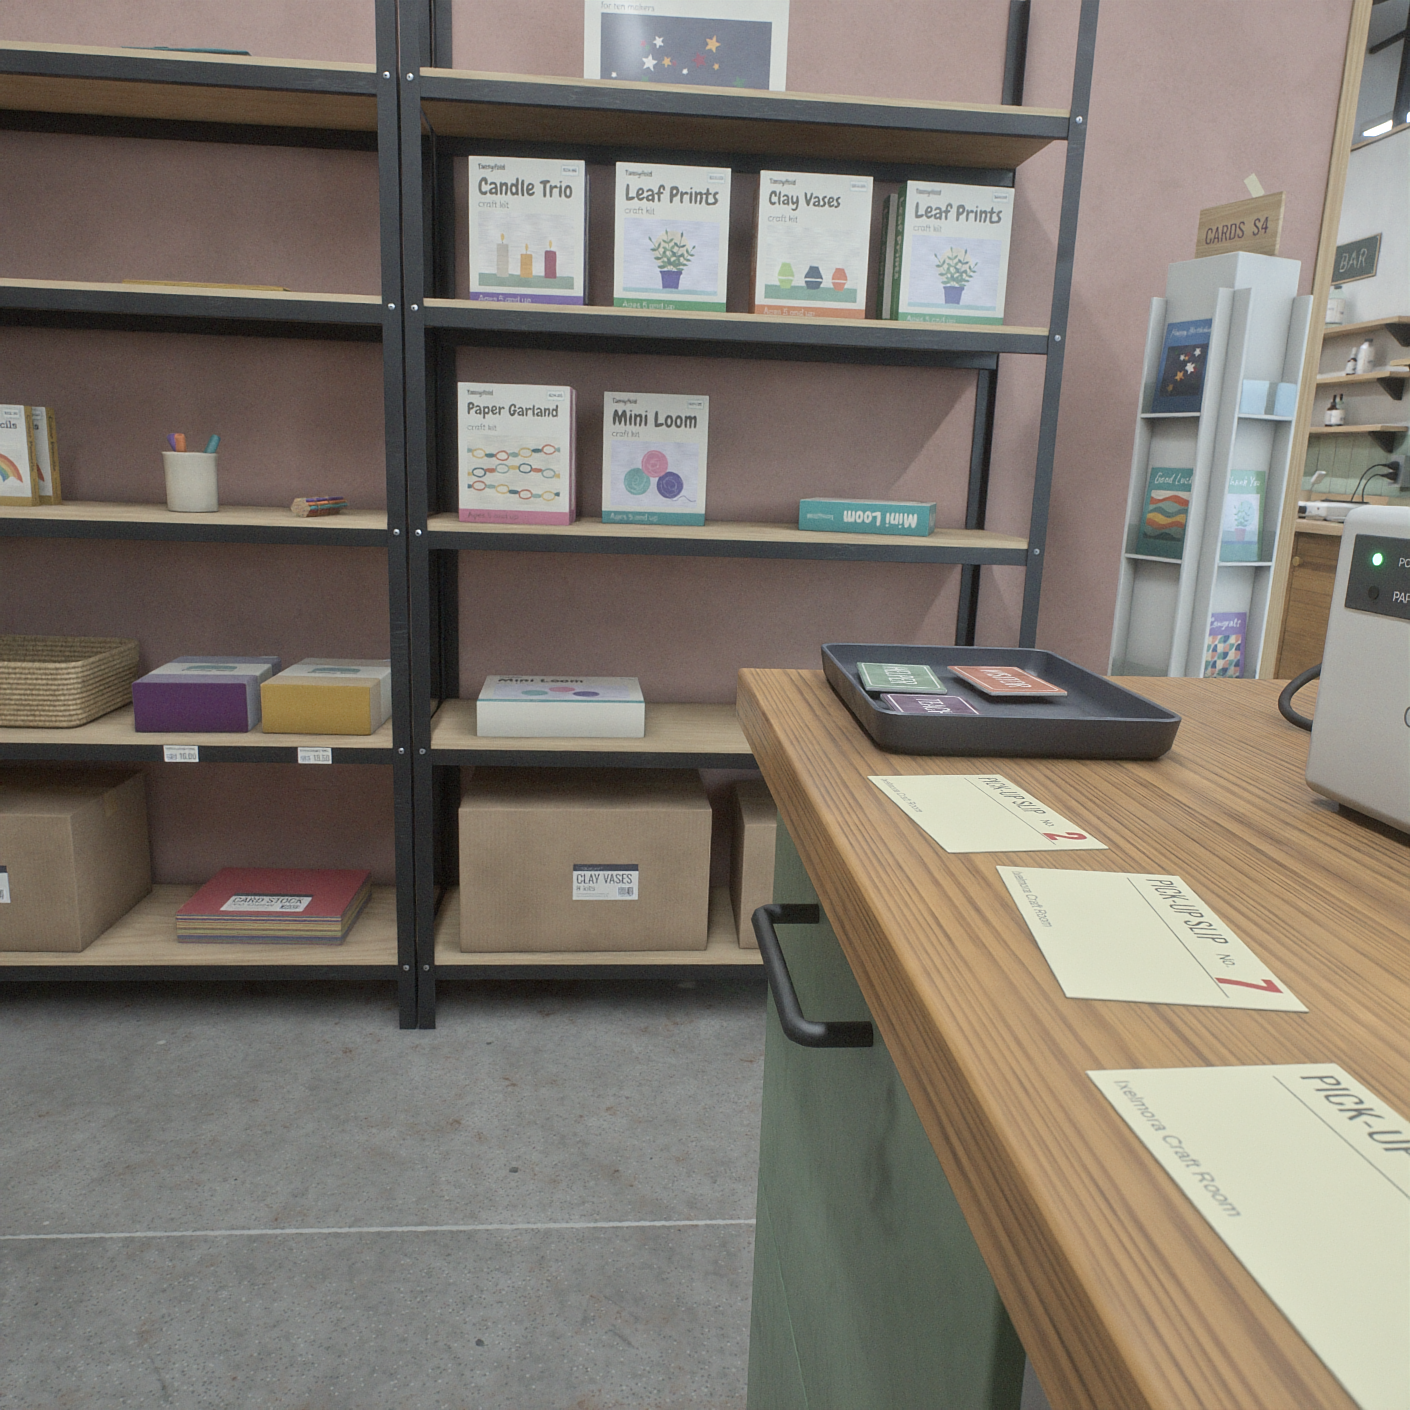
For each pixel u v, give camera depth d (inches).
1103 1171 8.60
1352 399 179.89
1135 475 79.16
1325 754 18.11
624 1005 85.16
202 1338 52.16
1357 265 178.79
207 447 76.03
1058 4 82.45
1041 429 74.80
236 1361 50.93
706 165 81.97
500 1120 69.98
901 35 82.06
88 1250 57.52
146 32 78.20
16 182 79.57
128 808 85.01
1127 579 80.89
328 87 67.15
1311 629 152.32
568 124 76.30
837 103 69.57
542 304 70.74
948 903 13.77
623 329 71.45
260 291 69.28
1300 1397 6.55
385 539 73.09
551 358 84.99
